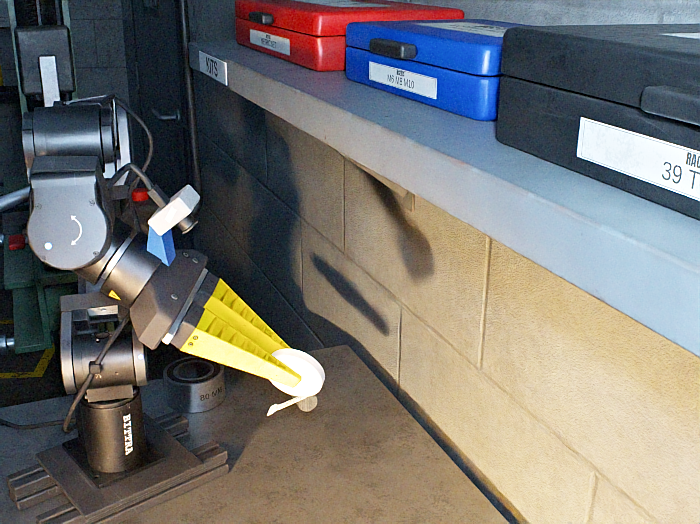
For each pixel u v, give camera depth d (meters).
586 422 0.717
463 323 0.909
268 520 0.823
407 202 0.993
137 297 0.650
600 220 0.298
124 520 0.820
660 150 0.307
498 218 0.358
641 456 0.652
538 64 0.376
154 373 2.933
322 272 1.344
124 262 0.641
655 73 0.305
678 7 0.551
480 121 0.479
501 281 0.821
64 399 1.047
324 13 0.667
